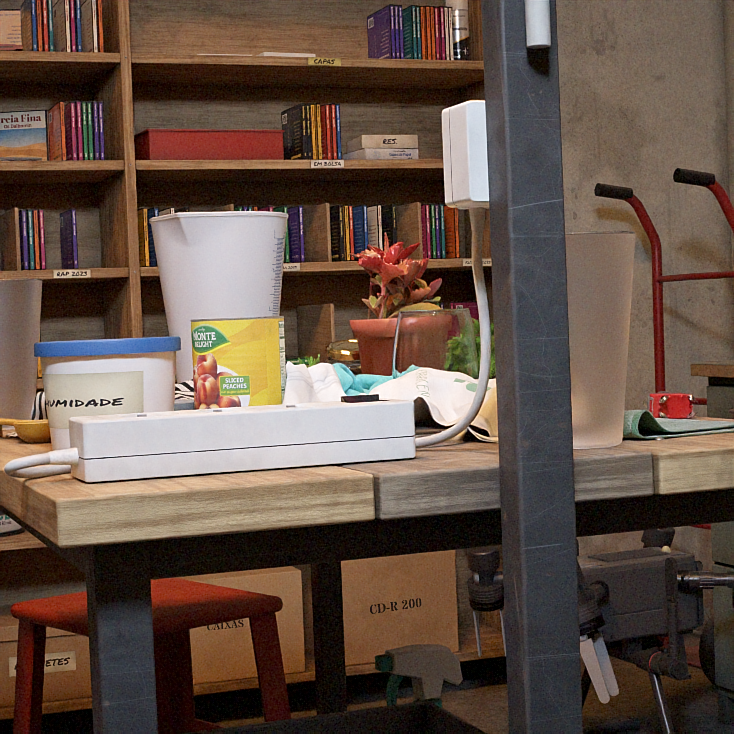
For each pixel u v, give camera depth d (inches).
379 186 145.02
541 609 38.21
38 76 129.88
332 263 131.53
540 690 38.23
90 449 38.30
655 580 111.98
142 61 125.52
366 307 144.71
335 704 84.74
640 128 155.47
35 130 129.00
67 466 41.38
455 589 136.66
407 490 38.38
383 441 41.08
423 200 146.63
